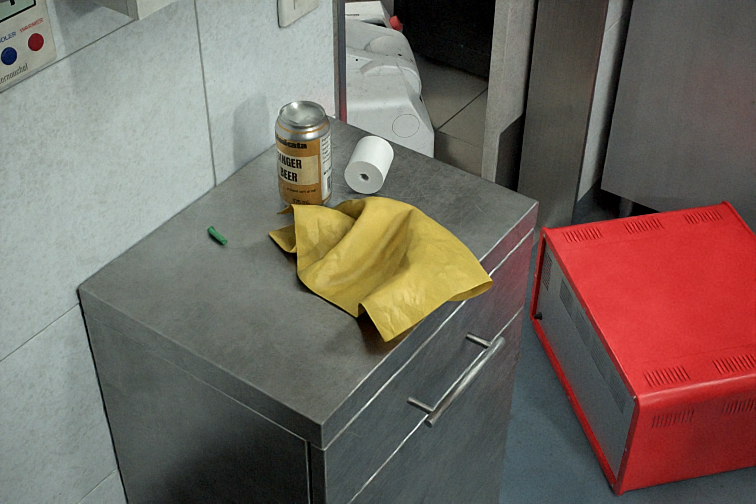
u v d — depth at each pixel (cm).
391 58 262.8
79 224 118.9
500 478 169.6
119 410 133.0
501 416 157.1
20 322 117.0
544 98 250.8
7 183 107.8
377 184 134.1
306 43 141.9
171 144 126.8
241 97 134.6
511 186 271.8
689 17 227.7
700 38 228.8
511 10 232.0
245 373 111.8
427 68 333.3
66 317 123.0
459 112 314.5
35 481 129.8
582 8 231.9
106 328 123.0
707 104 236.3
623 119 251.4
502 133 253.7
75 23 107.1
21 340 118.2
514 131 259.5
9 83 100.7
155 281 122.6
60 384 126.7
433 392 129.5
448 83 326.7
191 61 124.1
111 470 142.3
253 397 111.6
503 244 130.1
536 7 242.4
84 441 134.9
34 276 116.1
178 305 119.6
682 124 242.7
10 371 118.7
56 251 117.5
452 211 133.0
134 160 122.4
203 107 129.2
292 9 134.6
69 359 126.3
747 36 222.4
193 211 132.5
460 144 301.9
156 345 118.1
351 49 259.5
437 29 324.6
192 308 119.2
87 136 114.7
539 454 217.8
